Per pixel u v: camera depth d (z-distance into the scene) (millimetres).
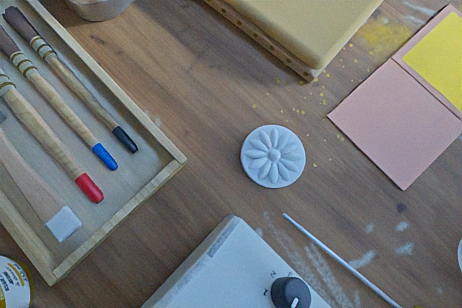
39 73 295
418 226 264
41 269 238
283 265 216
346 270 257
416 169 273
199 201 271
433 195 270
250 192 272
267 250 218
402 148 277
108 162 267
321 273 257
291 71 297
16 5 311
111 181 271
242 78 296
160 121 288
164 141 258
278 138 274
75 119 274
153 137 278
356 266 258
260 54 301
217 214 269
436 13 308
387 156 275
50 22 284
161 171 253
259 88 293
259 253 215
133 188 270
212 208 270
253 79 296
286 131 277
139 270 260
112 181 271
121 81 297
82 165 275
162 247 264
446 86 288
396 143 278
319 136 283
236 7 286
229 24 309
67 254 259
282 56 291
